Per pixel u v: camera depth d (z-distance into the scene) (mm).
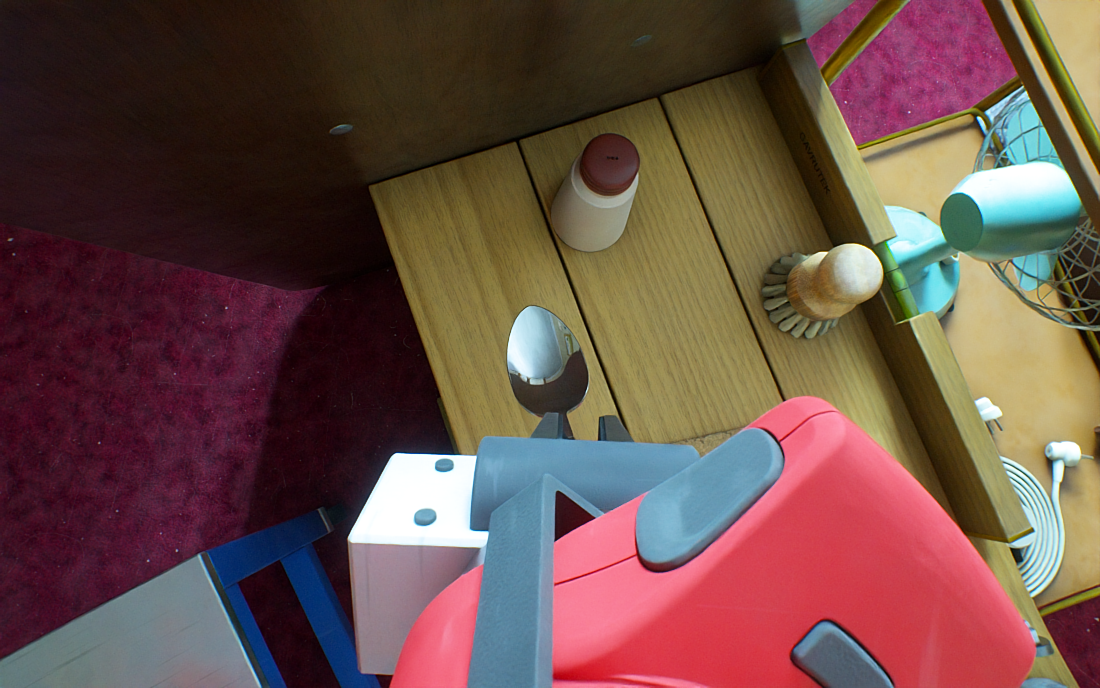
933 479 525
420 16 287
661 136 555
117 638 532
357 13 267
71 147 294
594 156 431
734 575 107
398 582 177
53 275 1031
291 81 307
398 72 337
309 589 794
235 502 998
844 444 110
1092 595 854
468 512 185
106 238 439
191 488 997
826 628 109
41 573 961
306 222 588
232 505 997
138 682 528
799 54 522
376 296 1067
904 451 527
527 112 482
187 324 1036
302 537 805
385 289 1070
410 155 489
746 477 116
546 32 351
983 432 483
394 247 522
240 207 476
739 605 108
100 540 974
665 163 552
